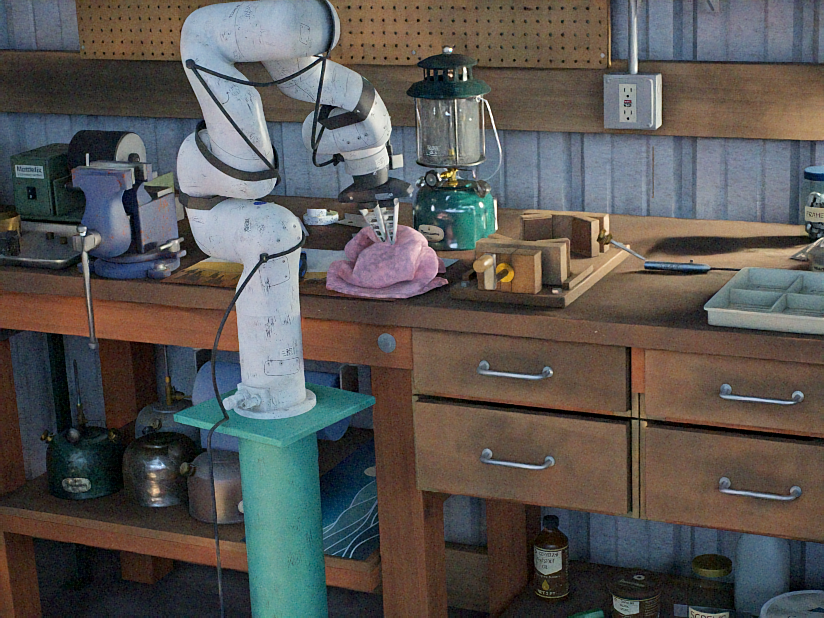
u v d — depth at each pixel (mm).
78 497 3262
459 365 2711
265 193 2372
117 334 3011
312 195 3571
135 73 3628
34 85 3750
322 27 2365
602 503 2671
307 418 2441
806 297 2557
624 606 3168
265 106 3515
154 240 2985
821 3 3013
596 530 3508
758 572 3191
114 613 3712
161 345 3852
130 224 2942
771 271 2693
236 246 2401
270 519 2494
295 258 2417
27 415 4084
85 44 3636
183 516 3162
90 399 3986
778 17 3052
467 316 2655
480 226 3029
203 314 2919
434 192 3025
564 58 3184
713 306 2527
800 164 3130
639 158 3240
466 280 2740
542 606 3302
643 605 3160
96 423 3999
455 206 3005
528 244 2696
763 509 2557
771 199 3152
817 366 2457
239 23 2294
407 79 3359
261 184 2357
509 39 3220
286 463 2469
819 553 3312
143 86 3628
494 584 3454
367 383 3645
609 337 2562
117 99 3667
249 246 2382
